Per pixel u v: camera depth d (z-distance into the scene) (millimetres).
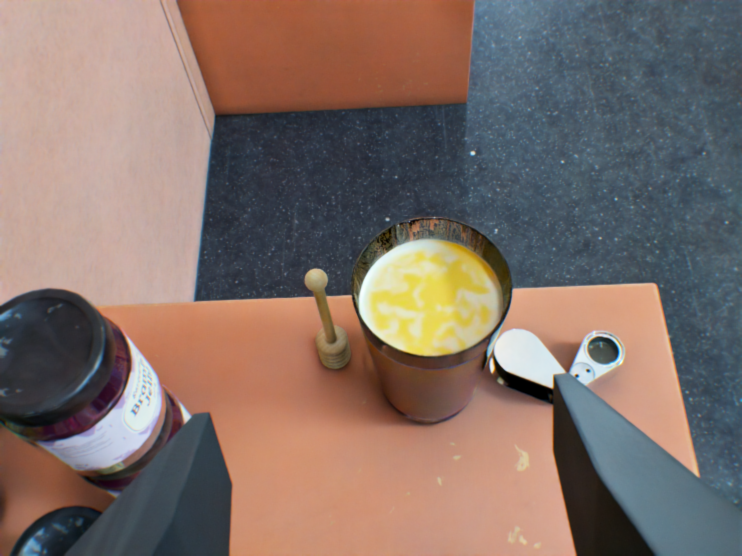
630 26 1938
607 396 488
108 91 1177
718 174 1707
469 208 1697
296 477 473
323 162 1779
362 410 491
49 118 971
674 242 1629
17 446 492
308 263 1650
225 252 1674
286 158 1790
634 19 1949
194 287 1620
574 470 67
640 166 1728
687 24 1931
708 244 1623
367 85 1781
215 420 493
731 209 1662
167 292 1432
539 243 1645
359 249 1660
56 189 983
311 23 1617
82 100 1077
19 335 333
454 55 1704
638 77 1855
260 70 1733
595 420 65
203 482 69
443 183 1733
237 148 1812
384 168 1762
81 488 476
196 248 1649
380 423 487
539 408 486
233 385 504
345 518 459
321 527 458
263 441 485
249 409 496
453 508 459
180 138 1561
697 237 1632
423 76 1759
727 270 1591
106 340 330
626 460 59
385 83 1776
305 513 462
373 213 1704
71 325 334
